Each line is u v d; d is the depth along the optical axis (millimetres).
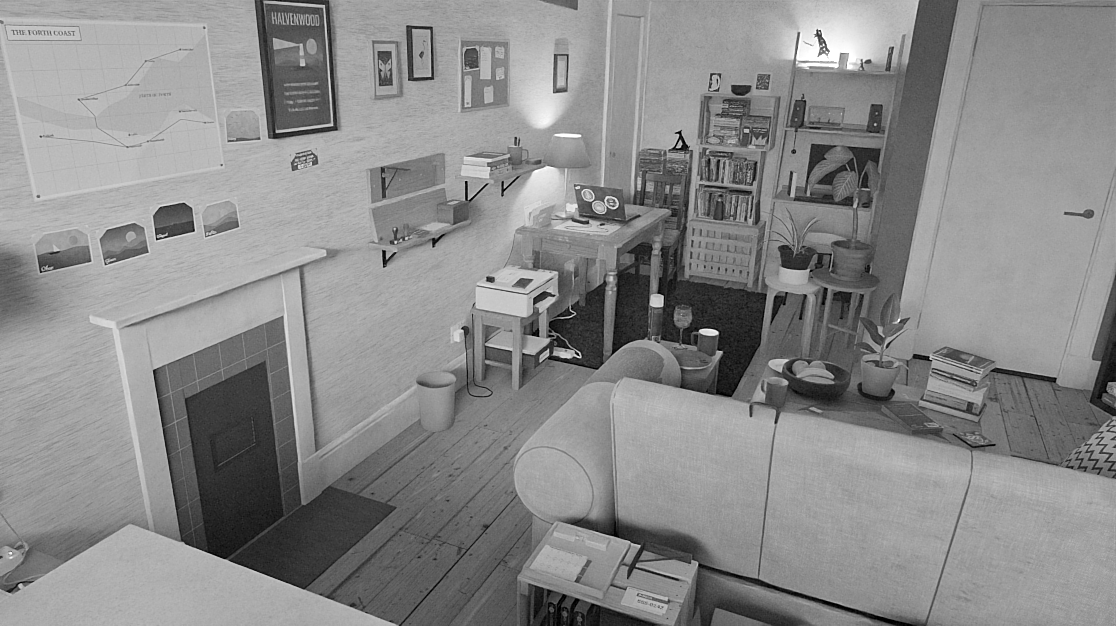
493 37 3773
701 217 5969
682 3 5767
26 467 1964
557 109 4608
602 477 2152
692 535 2159
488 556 2720
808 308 4388
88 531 2159
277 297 2667
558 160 4362
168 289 2272
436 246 3605
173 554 1554
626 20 5452
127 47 2027
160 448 2311
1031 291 4213
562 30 4491
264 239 2593
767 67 5655
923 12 4026
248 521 2735
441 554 2723
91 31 1933
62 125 1905
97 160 2004
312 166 2749
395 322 3395
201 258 2364
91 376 2090
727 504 2037
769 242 6038
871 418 2915
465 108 3624
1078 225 4029
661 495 2124
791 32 5517
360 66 2899
